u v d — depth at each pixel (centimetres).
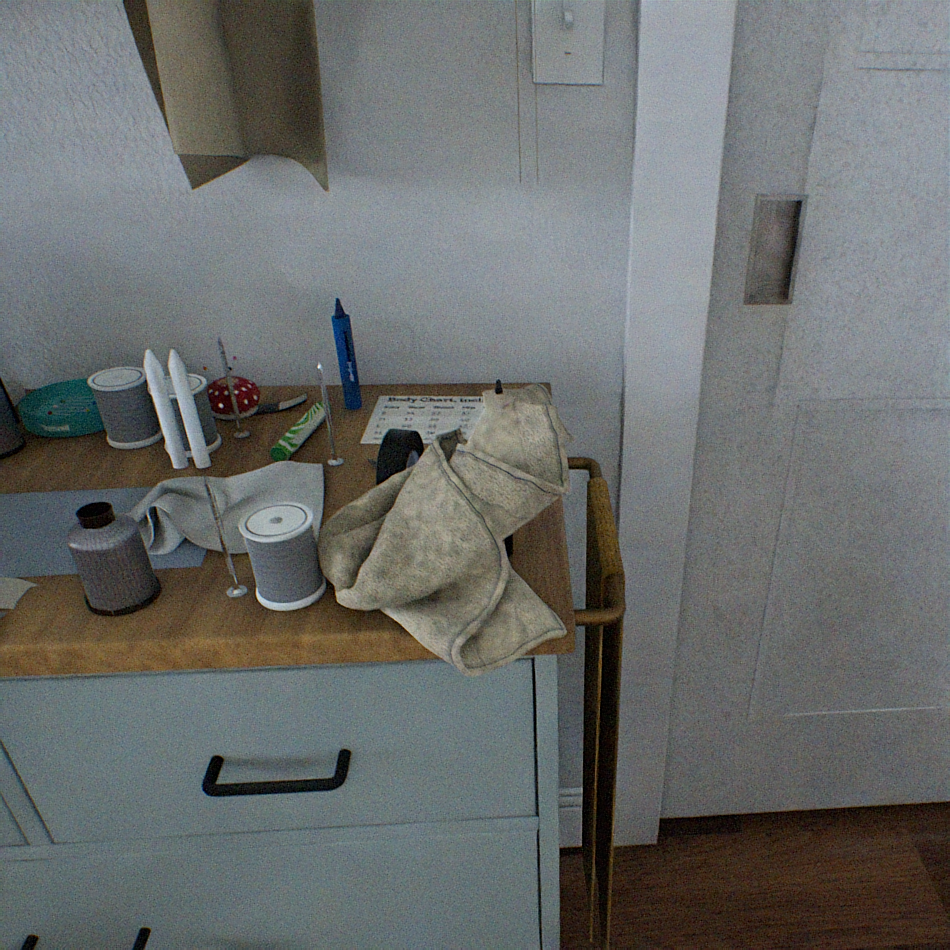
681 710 136.6
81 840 72.9
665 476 107.1
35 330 92.0
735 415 108.0
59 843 72.9
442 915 83.4
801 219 95.0
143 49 74.3
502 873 80.6
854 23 84.8
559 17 79.8
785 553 120.9
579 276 94.0
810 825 152.4
